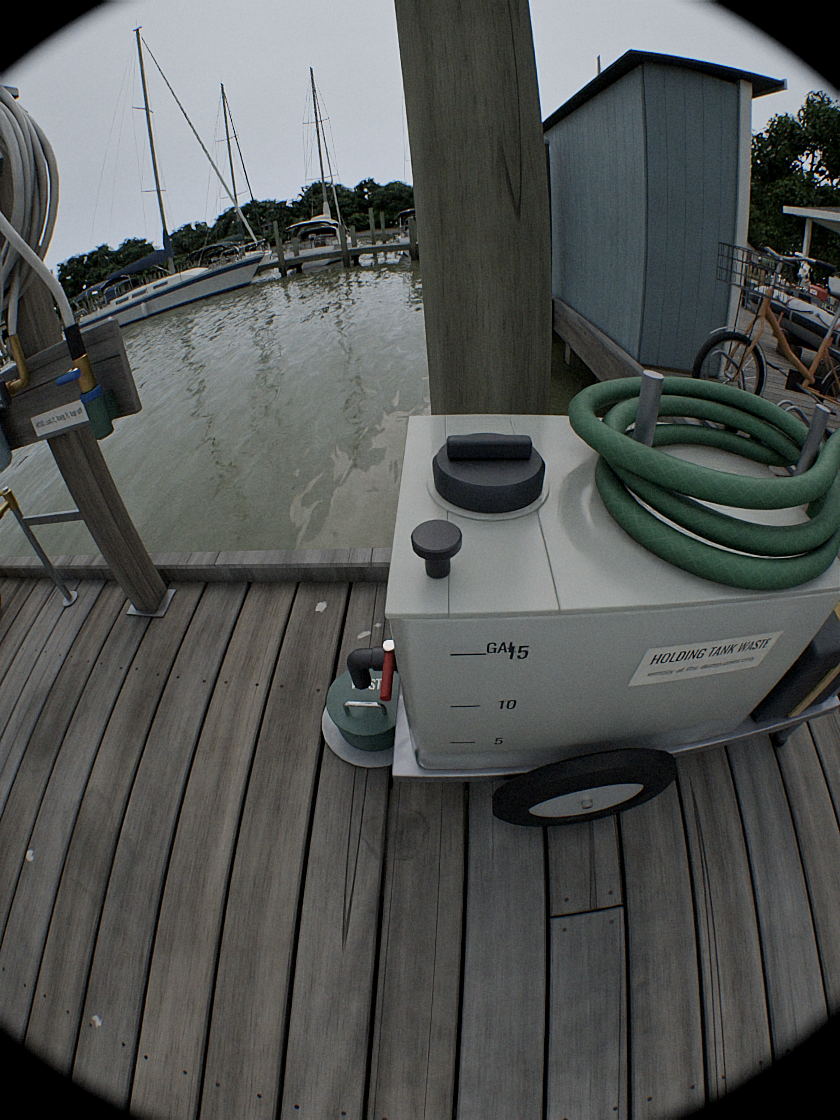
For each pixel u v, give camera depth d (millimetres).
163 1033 338
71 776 745
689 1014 323
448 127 541
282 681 973
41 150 308
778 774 630
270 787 778
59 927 452
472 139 547
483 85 459
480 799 743
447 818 719
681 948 429
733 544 350
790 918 387
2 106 207
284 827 713
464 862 679
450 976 477
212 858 649
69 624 1124
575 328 3238
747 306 6044
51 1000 318
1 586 1296
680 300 2043
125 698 930
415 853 670
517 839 672
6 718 841
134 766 792
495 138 541
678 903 501
